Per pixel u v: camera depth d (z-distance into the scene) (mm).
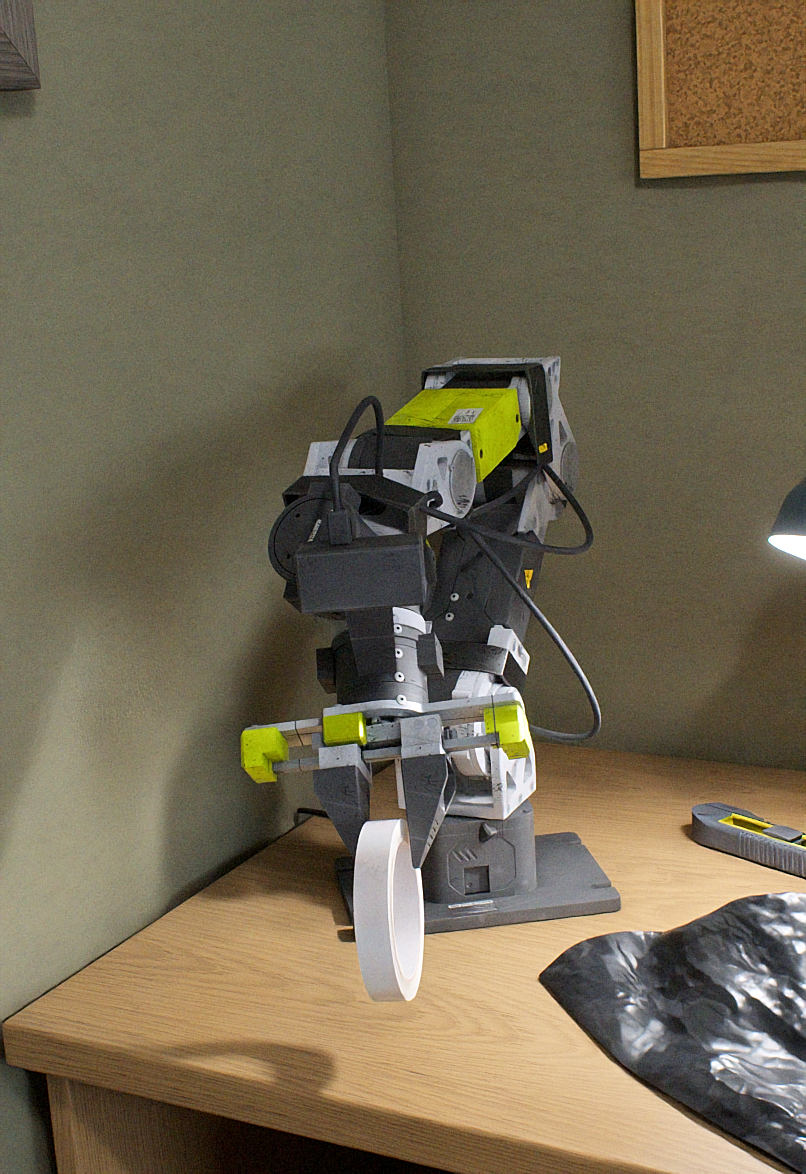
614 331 1436
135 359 1200
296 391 1383
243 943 1178
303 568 914
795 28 1303
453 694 1161
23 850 1129
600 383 1453
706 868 1253
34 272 1104
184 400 1253
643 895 1214
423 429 1104
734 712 1465
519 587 1099
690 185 1378
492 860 1195
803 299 1357
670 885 1228
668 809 1369
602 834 1327
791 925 1024
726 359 1397
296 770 1042
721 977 1019
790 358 1372
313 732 1043
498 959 1131
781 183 1344
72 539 1153
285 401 1370
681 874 1245
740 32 1323
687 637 1469
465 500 1089
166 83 1211
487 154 1452
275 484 1365
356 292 1455
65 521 1146
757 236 1362
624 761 1483
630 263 1416
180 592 1263
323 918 1209
